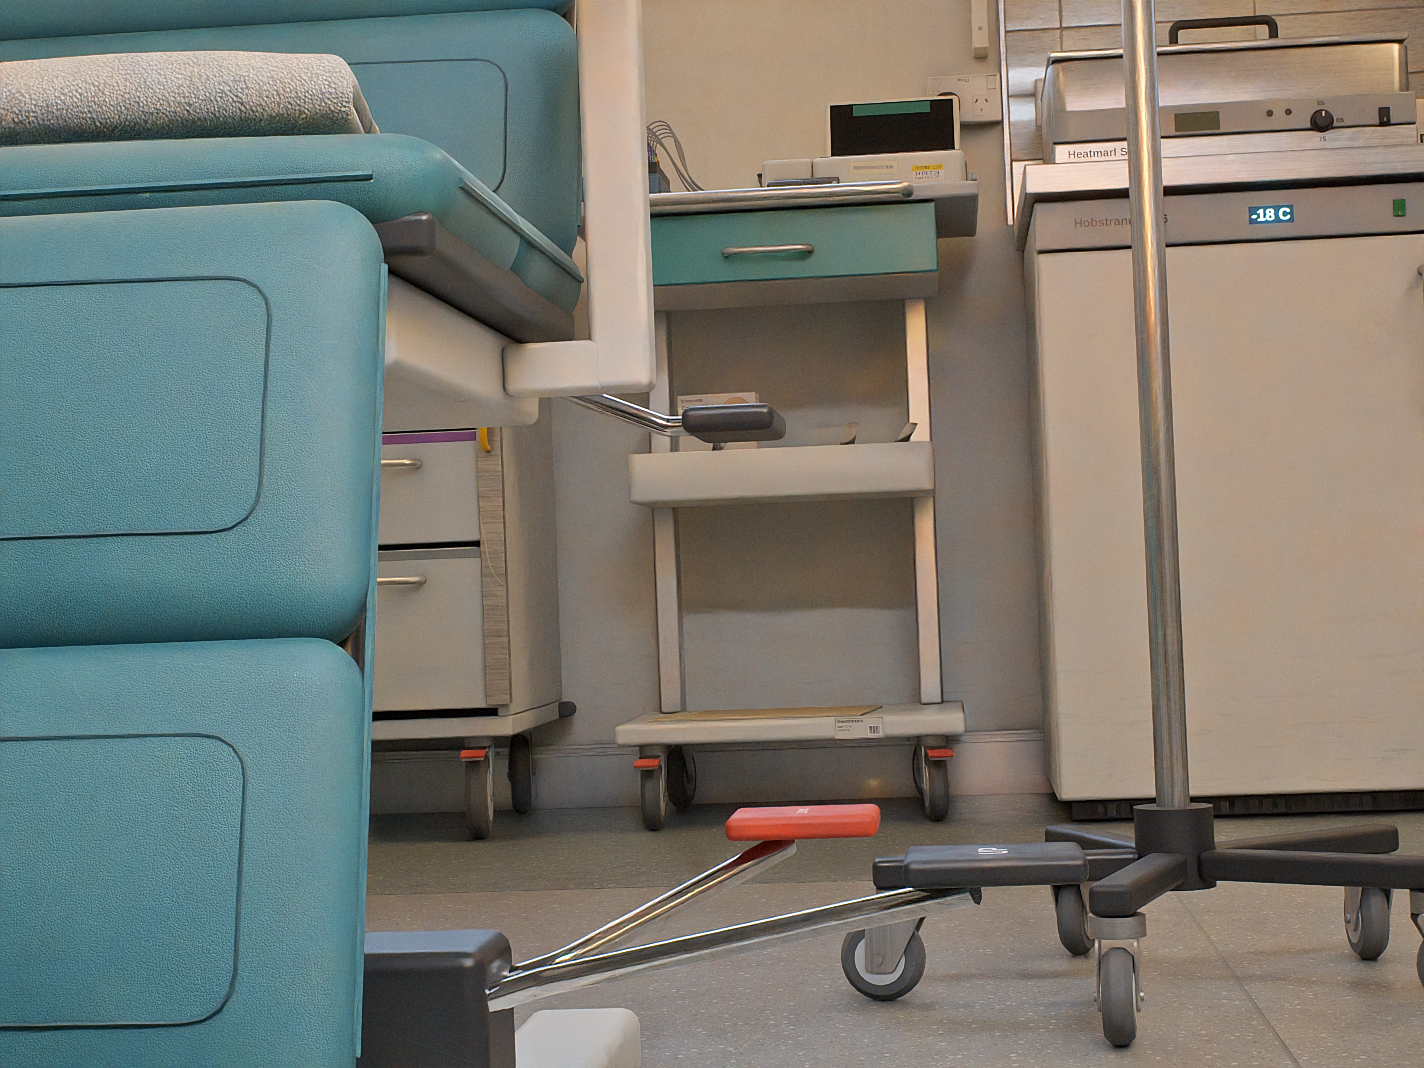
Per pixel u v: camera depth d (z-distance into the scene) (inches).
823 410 162.28
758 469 145.42
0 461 44.20
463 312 56.79
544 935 101.93
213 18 69.24
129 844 41.75
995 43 161.67
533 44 67.64
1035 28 161.49
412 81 67.37
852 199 143.04
